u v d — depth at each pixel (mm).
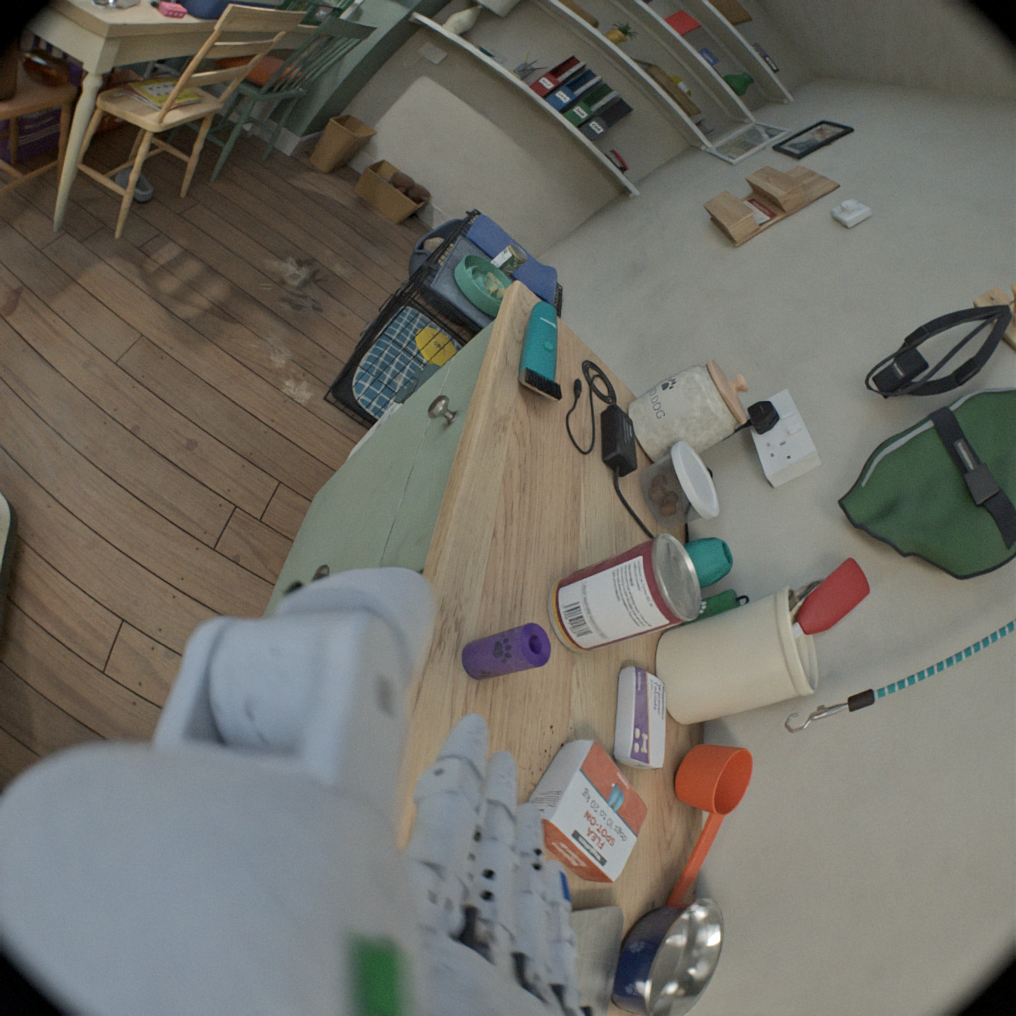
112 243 897
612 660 431
